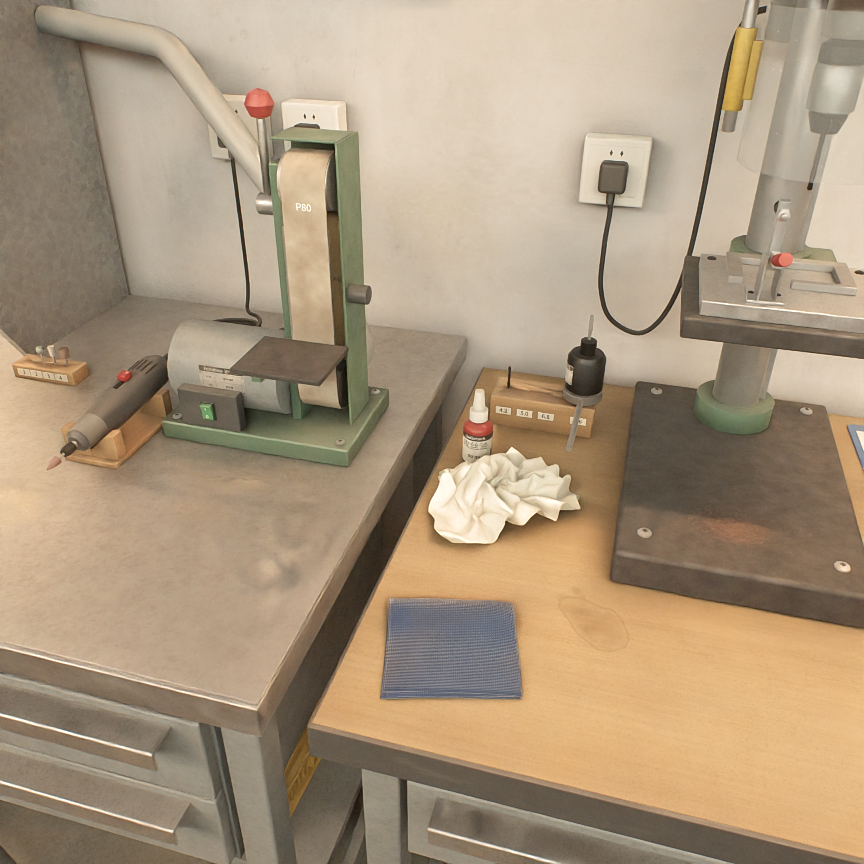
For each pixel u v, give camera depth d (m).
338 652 1.142
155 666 0.708
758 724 0.722
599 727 0.718
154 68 1.205
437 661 0.773
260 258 1.322
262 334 0.982
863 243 1.067
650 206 1.115
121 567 0.817
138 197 1.325
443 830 0.733
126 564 0.821
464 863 0.807
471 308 1.266
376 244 1.254
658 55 1.019
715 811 0.650
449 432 1.396
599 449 1.103
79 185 1.254
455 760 0.687
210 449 1.003
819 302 0.773
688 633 0.815
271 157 1.212
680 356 1.214
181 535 0.861
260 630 0.745
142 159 1.287
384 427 1.051
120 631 0.743
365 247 1.261
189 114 1.227
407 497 1.495
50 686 0.793
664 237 1.131
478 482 0.981
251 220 1.291
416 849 0.817
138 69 1.213
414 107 1.133
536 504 0.980
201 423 0.999
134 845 1.447
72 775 0.855
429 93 1.118
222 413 0.982
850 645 0.803
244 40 1.149
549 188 1.140
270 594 0.786
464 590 0.865
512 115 1.103
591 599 0.855
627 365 1.244
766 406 1.057
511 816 0.745
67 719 0.772
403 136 1.157
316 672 1.061
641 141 1.040
